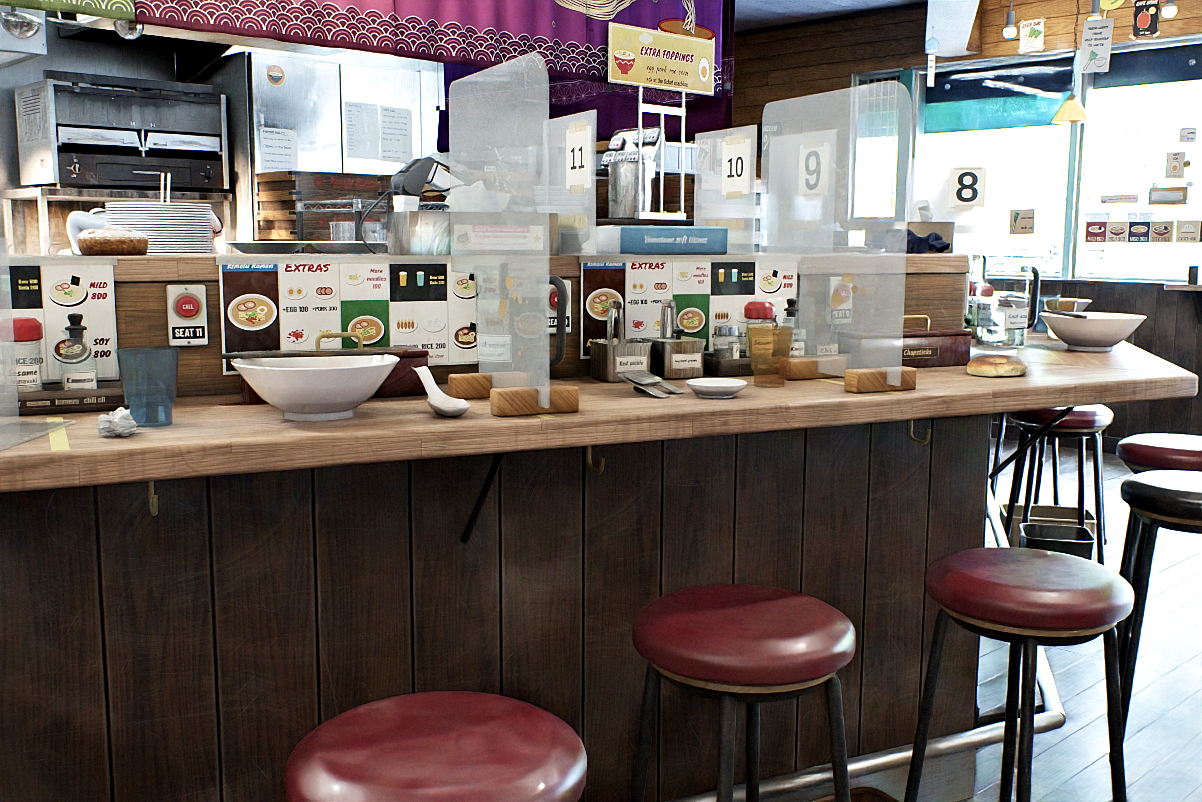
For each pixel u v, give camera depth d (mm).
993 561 1905
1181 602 3698
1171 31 5863
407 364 1686
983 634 1804
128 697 1639
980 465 2290
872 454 2168
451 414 1486
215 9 2951
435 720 1266
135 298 1631
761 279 2075
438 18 3425
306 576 1728
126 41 6192
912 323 2246
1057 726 2250
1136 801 2383
